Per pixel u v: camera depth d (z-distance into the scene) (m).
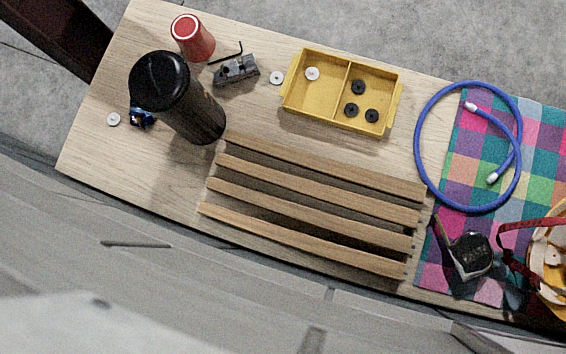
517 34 2.034
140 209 0.968
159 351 0.169
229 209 0.944
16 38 2.019
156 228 0.711
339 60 1.033
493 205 0.933
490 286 0.886
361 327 0.419
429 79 1.045
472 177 0.966
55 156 1.825
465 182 0.963
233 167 0.948
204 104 0.855
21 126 1.868
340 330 0.373
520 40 2.024
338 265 0.907
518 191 0.954
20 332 0.125
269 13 2.061
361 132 0.981
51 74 1.955
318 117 0.973
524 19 2.060
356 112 1.007
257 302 0.385
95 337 0.154
